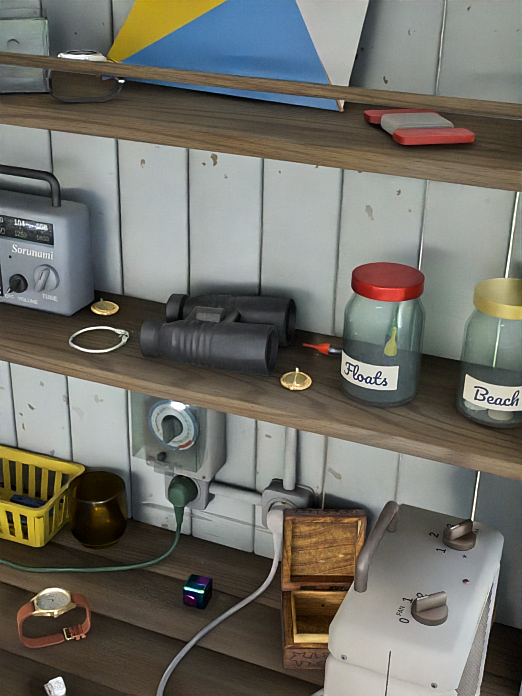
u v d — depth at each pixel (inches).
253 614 48.16
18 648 45.69
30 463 55.52
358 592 35.02
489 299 36.28
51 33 44.89
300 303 45.27
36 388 53.88
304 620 47.47
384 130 36.12
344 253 43.41
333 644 33.87
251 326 40.77
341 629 33.56
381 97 32.51
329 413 38.65
